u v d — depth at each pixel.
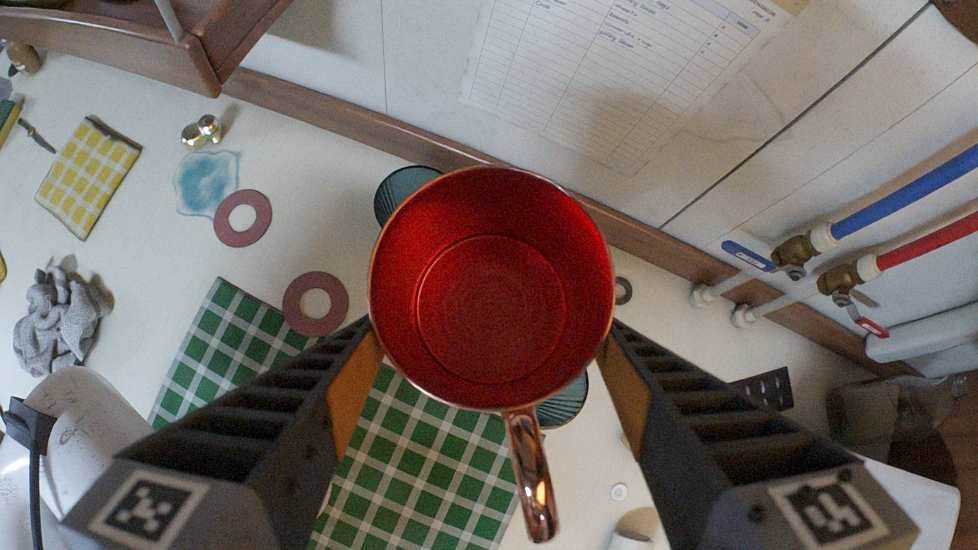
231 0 0.234
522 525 0.485
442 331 0.239
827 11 0.212
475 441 0.501
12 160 0.467
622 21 0.295
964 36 0.155
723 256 0.537
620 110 0.383
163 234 0.498
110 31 0.215
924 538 0.412
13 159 0.468
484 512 0.480
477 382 0.235
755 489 0.068
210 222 0.514
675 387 0.114
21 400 0.179
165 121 0.537
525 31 0.337
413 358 0.177
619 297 0.581
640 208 0.516
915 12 0.171
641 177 0.462
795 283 0.522
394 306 0.183
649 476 0.104
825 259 0.449
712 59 0.293
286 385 0.113
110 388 0.215
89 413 0.184
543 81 0.384
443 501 0.477
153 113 0.537
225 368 0.471
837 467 0.069
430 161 0.561
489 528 0.475
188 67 0.239
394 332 0.170
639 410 0.113
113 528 0.050
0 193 0.450
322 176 0.556
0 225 0.440
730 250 0.397
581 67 0.353
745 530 0.060
